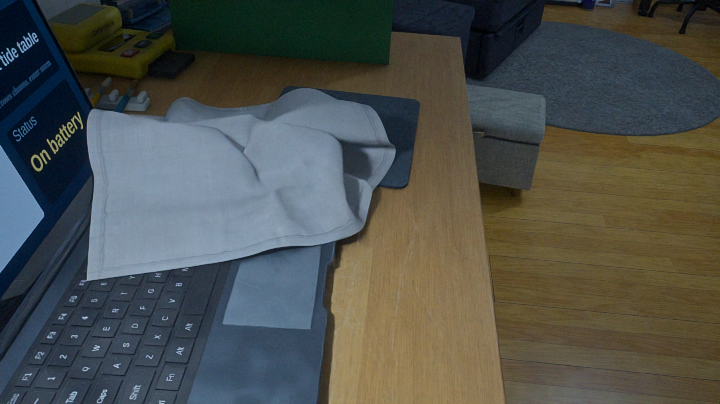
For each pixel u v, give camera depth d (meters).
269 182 0.628
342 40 0.926
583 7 3.807
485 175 1.999
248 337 0.462
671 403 1.389
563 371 1.448
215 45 0.940
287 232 0.552
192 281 0.508
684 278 1.749
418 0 2.512
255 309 0.486
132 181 0.592
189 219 0.569
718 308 1.655
